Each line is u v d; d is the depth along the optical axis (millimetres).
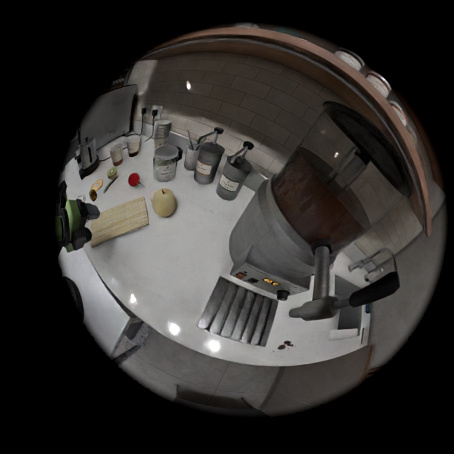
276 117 378
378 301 495
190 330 216
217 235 410
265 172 548
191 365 524
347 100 210
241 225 314
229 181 440
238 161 414
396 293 371
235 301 313
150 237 302
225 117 420
